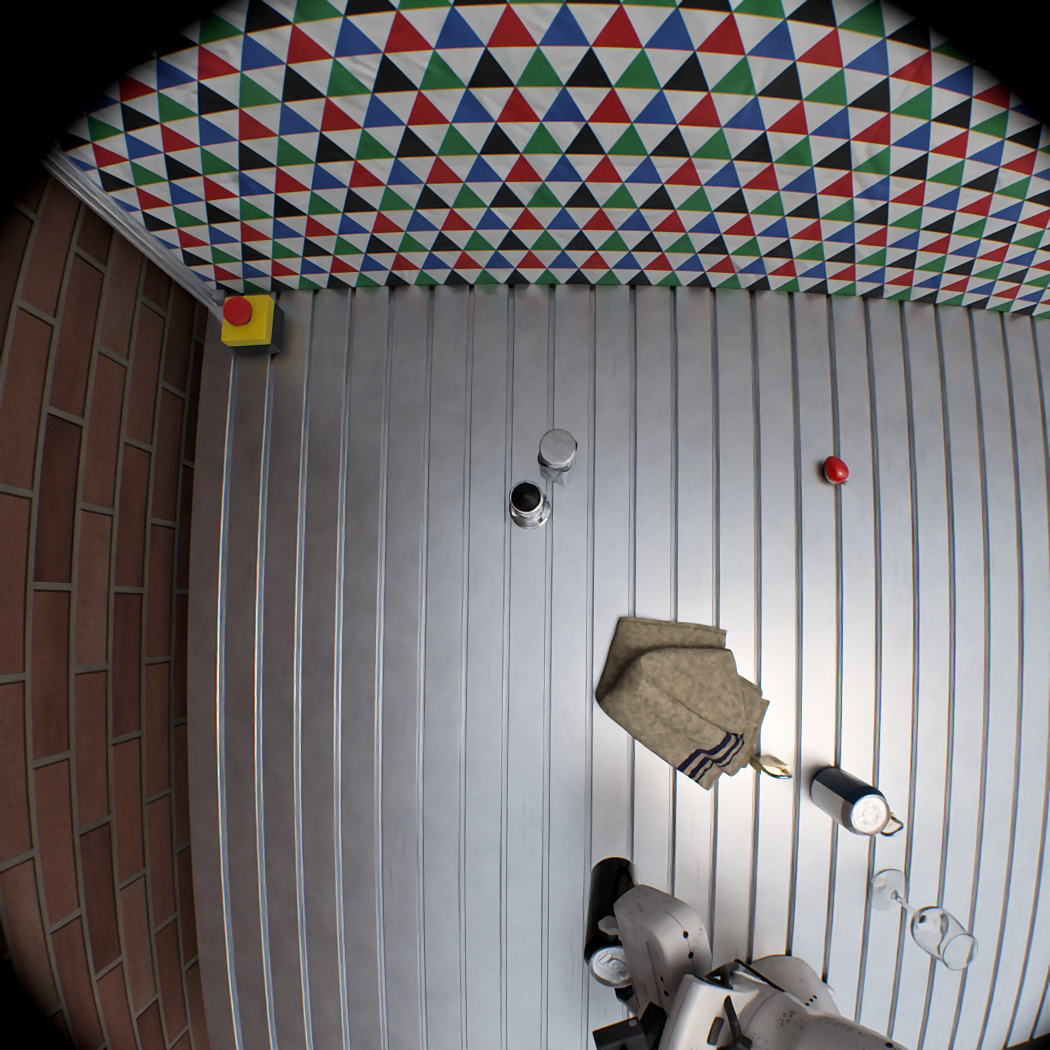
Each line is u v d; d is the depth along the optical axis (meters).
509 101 0.508
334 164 0.586
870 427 0.835
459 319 0.844
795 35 0.415
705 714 0.780
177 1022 0.884
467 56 0.454
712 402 0.839
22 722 0.630
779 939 0.810
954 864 0.812
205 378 0.843
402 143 0.560
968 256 0.710
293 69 0.453
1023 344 0.839
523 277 0.829
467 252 0.765
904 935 0.809
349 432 0.839
